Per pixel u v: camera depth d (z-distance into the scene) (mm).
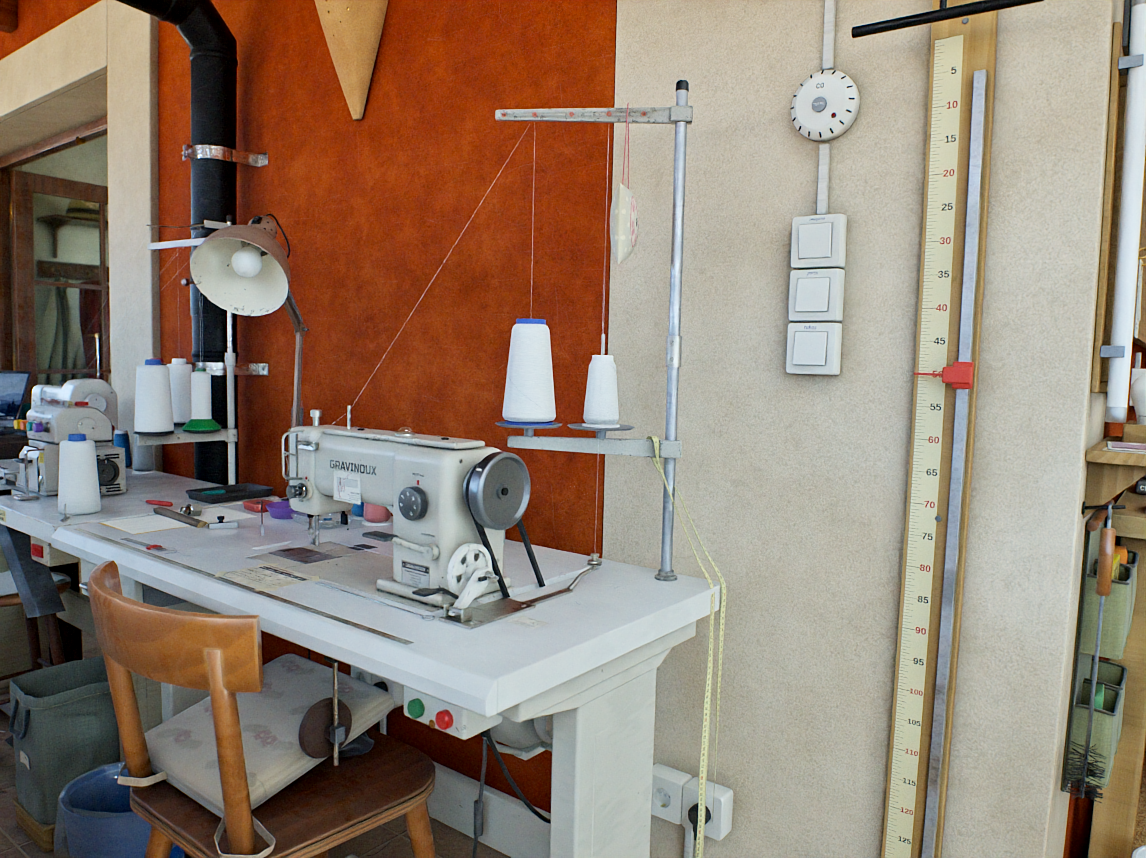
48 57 3125
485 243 1835
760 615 1485
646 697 1234
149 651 1061
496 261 1818
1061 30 1146
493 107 1798
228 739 1057
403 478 1237
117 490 2043
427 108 1921
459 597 1152
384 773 1352
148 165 2679
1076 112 1142
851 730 1394
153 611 1049
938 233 1246
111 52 2802
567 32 1666
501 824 1437
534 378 1348
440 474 1190
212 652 1028
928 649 1291
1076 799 1589
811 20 1363
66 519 1712
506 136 1780
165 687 1810
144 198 2707
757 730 1501
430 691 975
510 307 1801
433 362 1957
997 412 1230
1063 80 1149
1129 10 1238
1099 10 1116
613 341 1643
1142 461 1150
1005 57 1192
